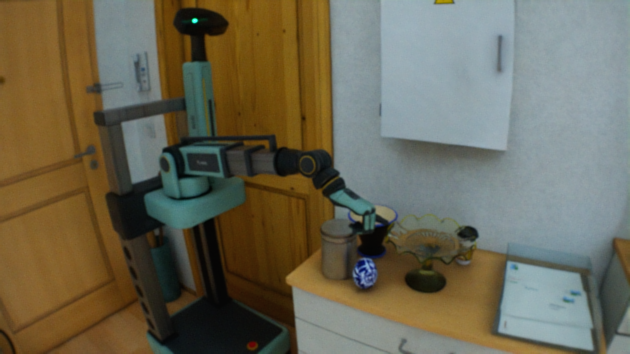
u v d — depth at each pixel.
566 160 0.823
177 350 1.328
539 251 0.926
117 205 1.109
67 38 1.432
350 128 1.164
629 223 0.755
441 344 0.740
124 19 1.717
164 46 1.566
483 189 0.978
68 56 1.459
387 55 0.918
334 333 0.920
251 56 1.444
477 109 0.832
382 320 0.814
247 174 0.967
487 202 0.981
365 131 1.137
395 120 0.962
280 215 1.617
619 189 0.755
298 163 0.869
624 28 0.645
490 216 0.987
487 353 0.680
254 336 1.437
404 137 0.962
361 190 1.209
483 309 0.756
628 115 0.698
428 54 0.858
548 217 0.888
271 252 1.729
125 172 1.151
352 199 0.826
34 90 1.338
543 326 0.659
